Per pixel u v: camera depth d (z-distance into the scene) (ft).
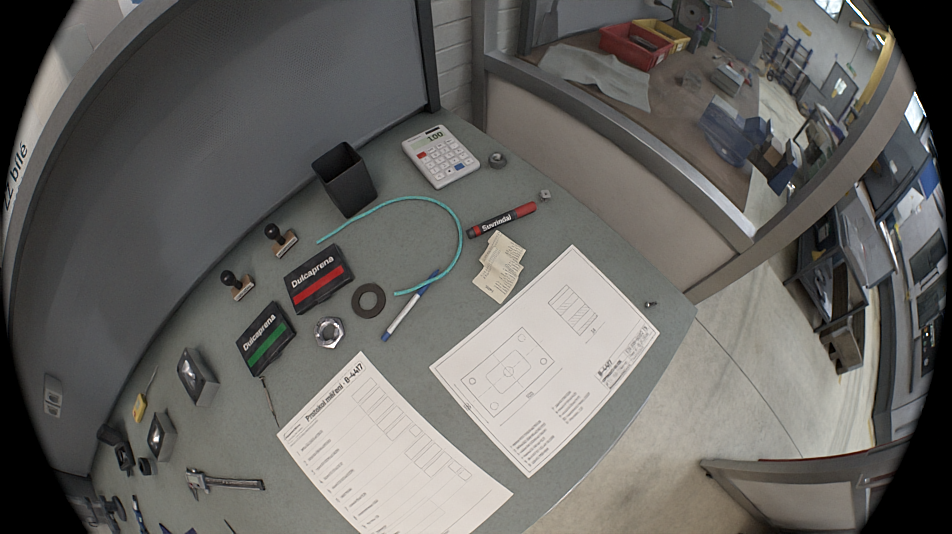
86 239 0.486
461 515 0.944
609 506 2.830
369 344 1.308
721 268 1.496
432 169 1.717
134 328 0.965
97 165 0.424
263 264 1.498
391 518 0.922
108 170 0.515
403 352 1.295
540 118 2.081
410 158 1.814
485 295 1.420
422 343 1.315
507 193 1.698
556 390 1.206
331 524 0.874
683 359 3.773
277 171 1.451
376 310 1.371
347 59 1.287
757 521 1.868
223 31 0.719
